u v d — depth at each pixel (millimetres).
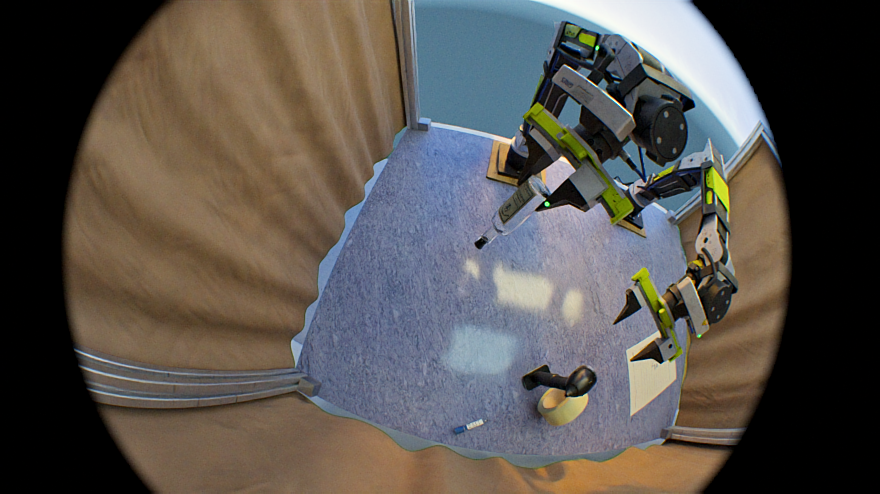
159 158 106
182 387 121
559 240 562
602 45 115
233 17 89
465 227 582
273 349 395
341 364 455
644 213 600
